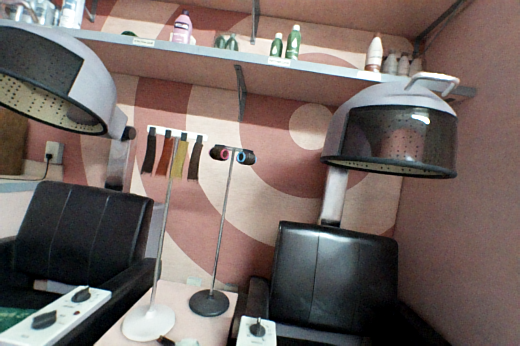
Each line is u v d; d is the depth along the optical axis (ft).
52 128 3.962
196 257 3.922
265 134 3.862
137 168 3.930
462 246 2.485
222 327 2.149
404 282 3.333
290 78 3.007
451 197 2.744
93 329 1.872
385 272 2.785
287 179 3.863
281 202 3.870
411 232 3.365
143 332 1.863
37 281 3.761
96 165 3.949
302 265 2.778
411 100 1.622
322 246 2.835
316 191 3.852
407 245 3.406
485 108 2.474
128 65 3.464
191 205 3.913
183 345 1.347
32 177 3.773
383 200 3.824
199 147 1.989
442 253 2.740
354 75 2.673
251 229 3.890
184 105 3.893
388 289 2.736
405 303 3.235
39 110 2.527
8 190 3.099
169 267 3.938
